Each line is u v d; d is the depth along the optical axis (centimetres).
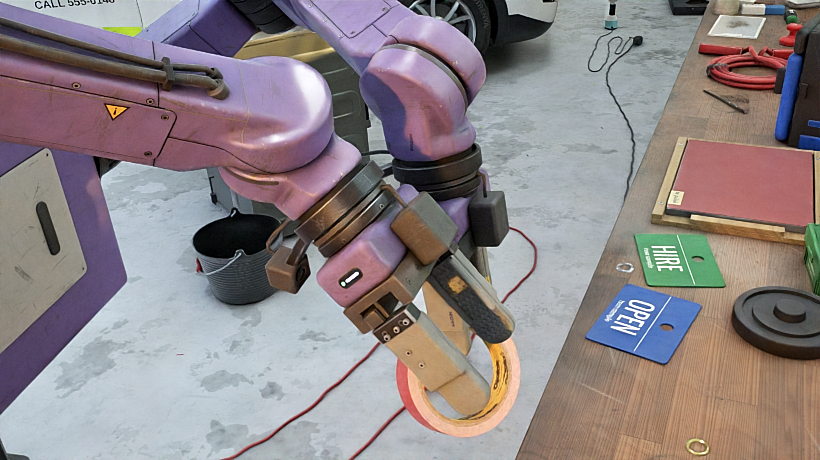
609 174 359.7
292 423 227.1
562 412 90.5
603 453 84.6
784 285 110.4
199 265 281.5
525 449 85.7
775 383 92.8
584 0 650.6
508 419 223.7
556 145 392.0
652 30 562.1
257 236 298.7
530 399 230.5
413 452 214.5
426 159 56.4
